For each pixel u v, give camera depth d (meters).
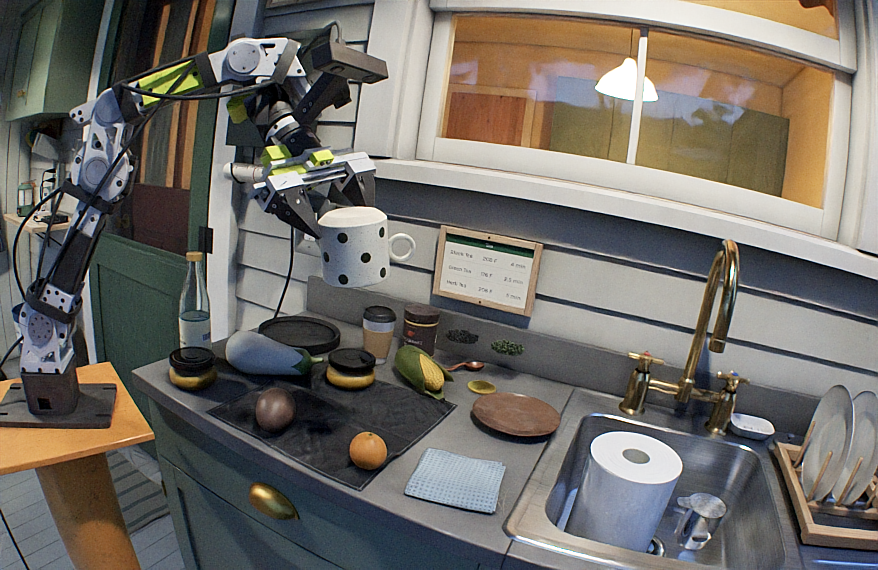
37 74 1.436
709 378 0.857
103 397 0.603
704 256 0.850
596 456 0.638
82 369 0.679
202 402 0.702
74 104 1.544
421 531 0.529
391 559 0.596
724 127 3.299
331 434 0.687
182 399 0.696
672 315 0.892
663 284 0.895
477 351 1.048
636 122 0.944
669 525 0.762
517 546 0.502
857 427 0.573
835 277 0.739
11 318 2.090
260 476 0.672
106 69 1.490
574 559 0.483
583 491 0.647
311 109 0.569
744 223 0.775
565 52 4.007
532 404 0.843
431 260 1.081
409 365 0.877
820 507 0.526
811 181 2.471
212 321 1.375
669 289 0.891
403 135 1.086
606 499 0.603
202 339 0.810
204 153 1.282
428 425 0.757
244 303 1.353
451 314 1.058
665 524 0.765
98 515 0.565
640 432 0.829
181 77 0.499
